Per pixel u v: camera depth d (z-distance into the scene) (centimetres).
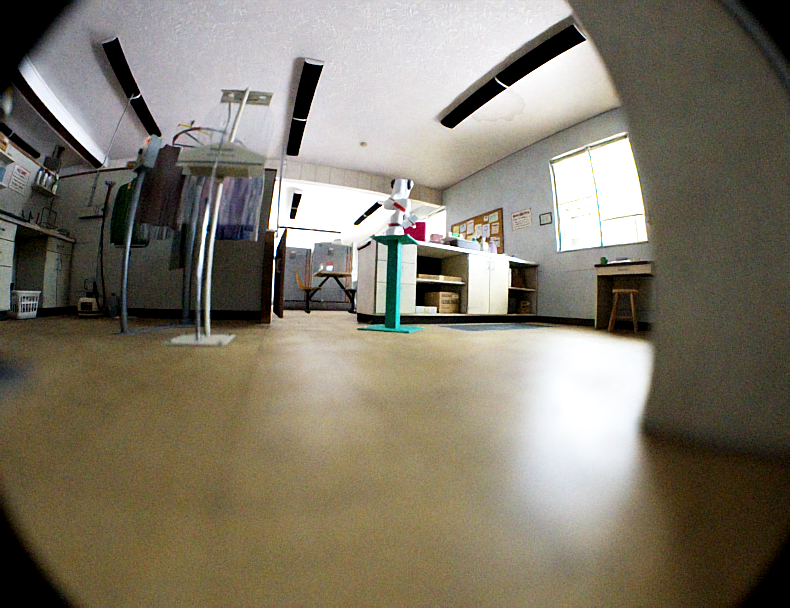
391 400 62.0
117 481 15.6
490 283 338.4
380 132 385.4
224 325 194.8
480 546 18.8
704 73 15.5
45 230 89.5
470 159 461.9
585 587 10.7
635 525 15.6
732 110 13.9
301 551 17.1
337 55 213.5
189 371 65.9
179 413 39.1
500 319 358.1
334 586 13.6
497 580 14.2
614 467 27.7
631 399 52.5
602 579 10.8
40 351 37.0
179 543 12.6
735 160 17.6
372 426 47.4
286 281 583.6
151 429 30.3
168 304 215.2
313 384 70.3
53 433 13.9
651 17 18.2
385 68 240.6
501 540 19.3
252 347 115.0
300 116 316.4
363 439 42.0
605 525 17.5
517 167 412.8
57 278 120.3
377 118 346.5
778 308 13.7
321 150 435.2
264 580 12.5
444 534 21.0
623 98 35.5
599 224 295.9
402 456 37.2
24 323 58.1
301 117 319.1
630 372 77.5
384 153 455.5
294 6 132.8
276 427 42.6
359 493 27.6
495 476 31.1
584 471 28.8
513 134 360.8
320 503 24.9
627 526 16.0
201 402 46.7
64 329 79.4
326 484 28.7
